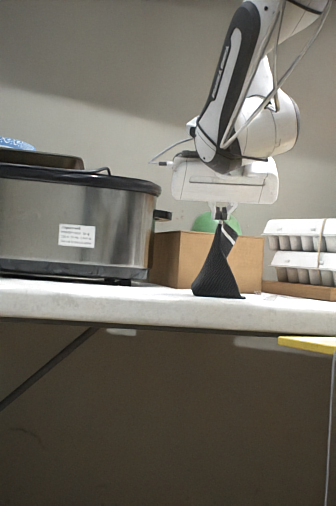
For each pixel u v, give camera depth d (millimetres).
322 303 1691
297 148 2376
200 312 1455
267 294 2008
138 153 2270
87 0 2234
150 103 2276
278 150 1398
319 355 2398
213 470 2328
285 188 2369
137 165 2269
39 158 1765
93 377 2247
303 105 2379
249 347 2349
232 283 1553
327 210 2399
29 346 2207
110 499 2261
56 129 2218
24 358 2204
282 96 1390
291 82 2370
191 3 2300
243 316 1471
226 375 2334
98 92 2243
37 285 1523
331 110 2399
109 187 1760
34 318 1436
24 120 2198
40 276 2057
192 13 2301
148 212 1832
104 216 1764
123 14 2256
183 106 2298
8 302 1386
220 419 2331
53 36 2214
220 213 1619
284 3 1214
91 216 1756
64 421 2230
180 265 1893
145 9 2270
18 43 2193
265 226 2356
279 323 1485
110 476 2261
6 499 2197
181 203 2299
